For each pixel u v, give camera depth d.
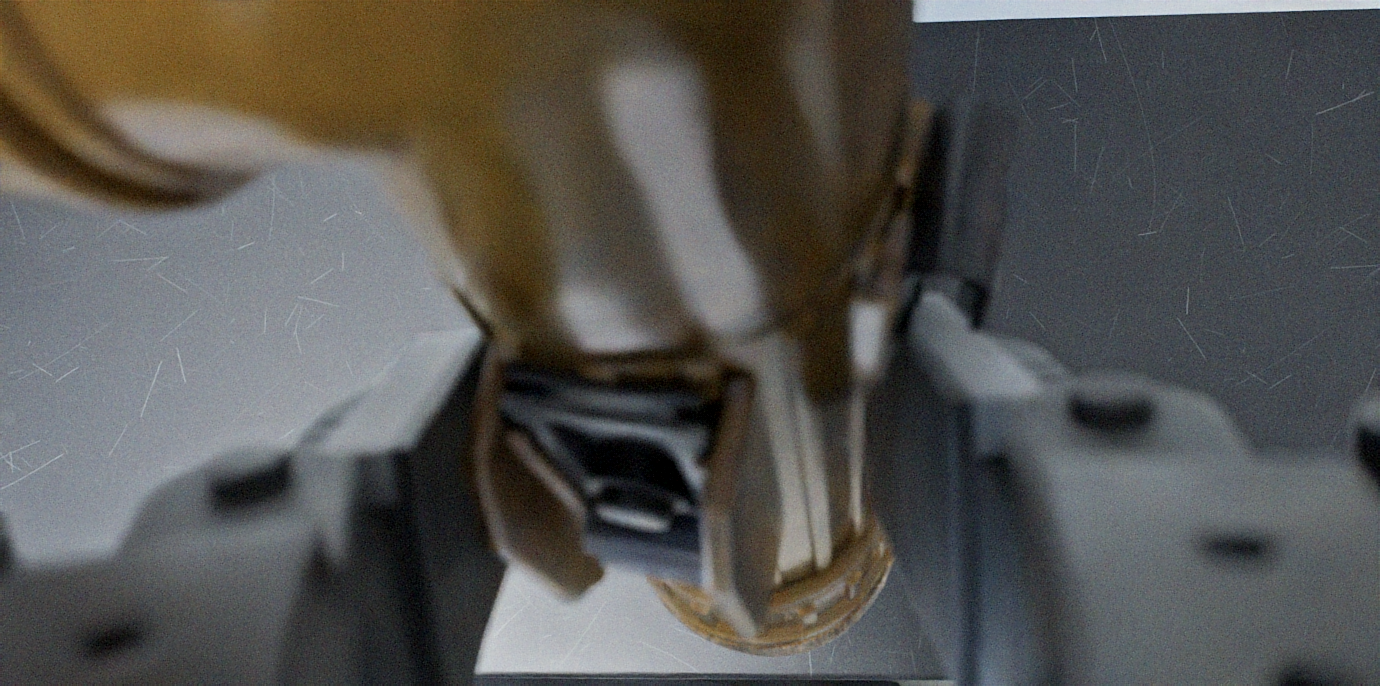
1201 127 0.280
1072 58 0.280
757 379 0.090
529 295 0.073
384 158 0.060
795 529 0.141
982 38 0.280
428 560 0.078
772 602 0.171
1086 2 0.279
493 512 0.093
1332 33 0.279
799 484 0.123
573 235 0.063
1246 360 0.283
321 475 0.069
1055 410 0.070
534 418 0.090
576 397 0.089
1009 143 0.090
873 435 0.112
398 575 0.077
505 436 0.092
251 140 0.056
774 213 0.067
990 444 0.077
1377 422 0.063
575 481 0.108
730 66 0.052
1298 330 0.282
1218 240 0.282
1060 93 0.280
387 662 0.072
